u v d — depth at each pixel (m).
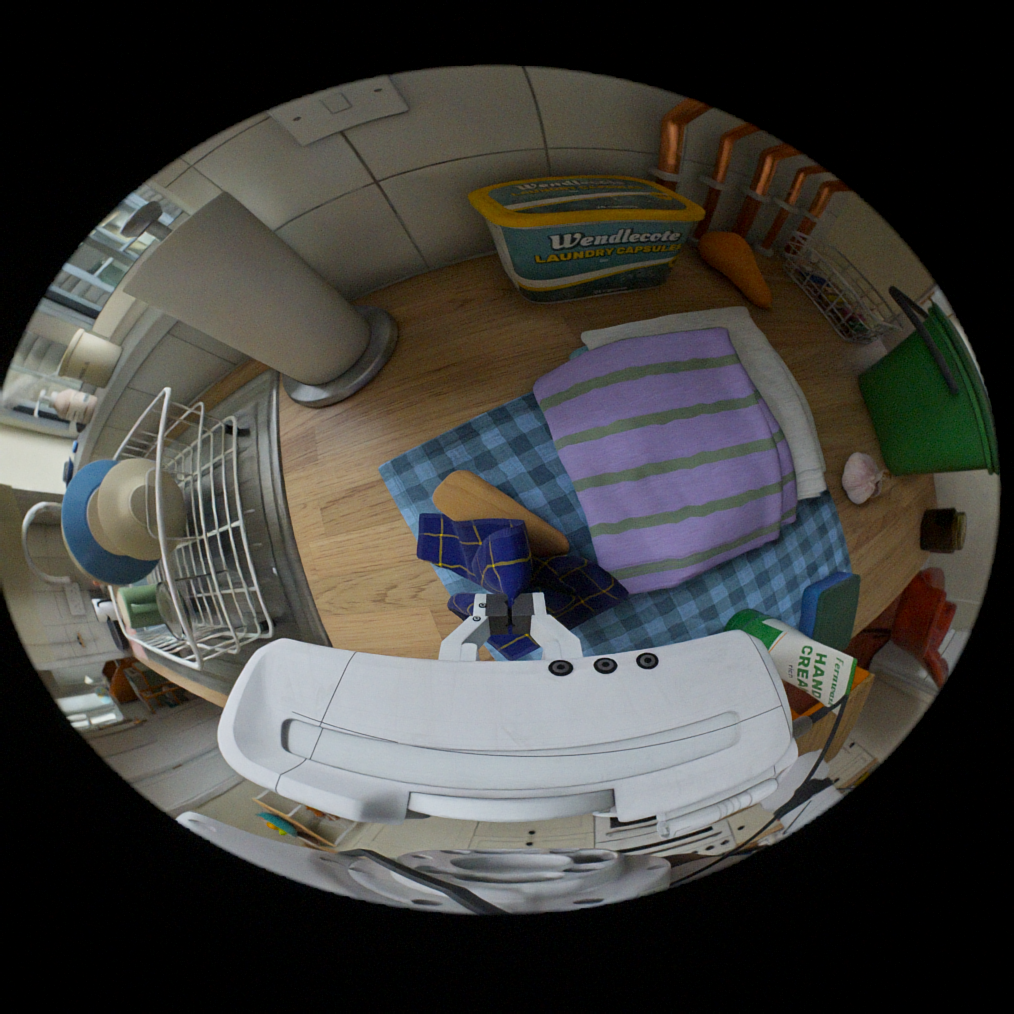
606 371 0.180
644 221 0.125
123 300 0.128
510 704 0.074
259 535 0.274
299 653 0.088
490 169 0.128
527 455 0.228
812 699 0.699
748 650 0.076
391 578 0.238
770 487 0.160
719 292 0.211
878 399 0.139
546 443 0.227
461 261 0.263
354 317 0.222
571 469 0.206
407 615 0.233
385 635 0.234
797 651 0.097
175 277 0.066
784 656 0.105
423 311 0.262
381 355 0.251
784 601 0.175
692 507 0.173
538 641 0.123
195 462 0.315
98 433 0.215
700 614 0.191
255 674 0.072
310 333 0.188
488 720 0.068
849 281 0.183
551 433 0.220
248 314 0.133
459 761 0.055
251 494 0.282
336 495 0.255
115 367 0.178
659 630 0.196
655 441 0.182
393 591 0.237
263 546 0.272
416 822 0.661
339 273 0.232
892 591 0.130
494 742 0.060
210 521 0.296
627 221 0.127
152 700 0.804
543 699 0.075
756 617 0.159
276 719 0.057
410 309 0.265
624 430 0.186
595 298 0.233
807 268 0.160
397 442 0.249
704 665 0.076
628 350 0.172
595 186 0.123
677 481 0.178
